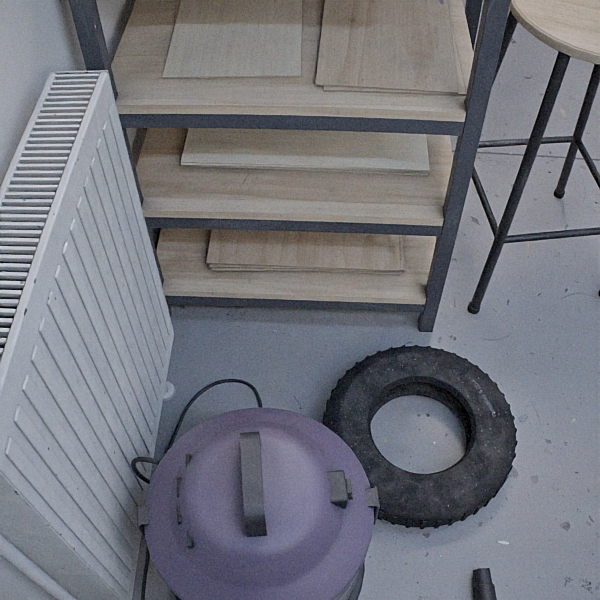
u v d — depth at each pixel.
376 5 1.225
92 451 0.871
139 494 1.122
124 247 0.999
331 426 1.342
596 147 1.892
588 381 1.473
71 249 0.785
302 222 1.285
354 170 1.325
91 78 0.874
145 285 1.128
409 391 1.443
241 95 1.088
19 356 0.653
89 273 0.842
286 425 1.006
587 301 1.593
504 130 1.929
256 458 0.869
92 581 0.929
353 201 1.283
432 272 1.383
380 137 1.360
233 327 1.564
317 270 1.491
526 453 1.383
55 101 0.851
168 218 1.294
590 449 1.383
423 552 1.275
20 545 0.809
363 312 1.583
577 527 1.292
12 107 0.842
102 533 0.915
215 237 1.534
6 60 0.813
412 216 1.261
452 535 1.292
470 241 1.697
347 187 1.303
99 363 0.893
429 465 1.374
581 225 1.726
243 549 0.855
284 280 1.485
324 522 0.891
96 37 0.980
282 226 1.297
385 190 1.298
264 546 0.856
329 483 0.920
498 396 1.369
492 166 1.846
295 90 1.093
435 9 1.218
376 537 1.293
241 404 1.456
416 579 1.246
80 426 0.824
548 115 1.187
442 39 1.163
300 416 1.042
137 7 1.246
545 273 1.640
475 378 1.383
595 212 1.751
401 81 1.096
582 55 1.073
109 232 0.925
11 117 0.842
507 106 1.989
